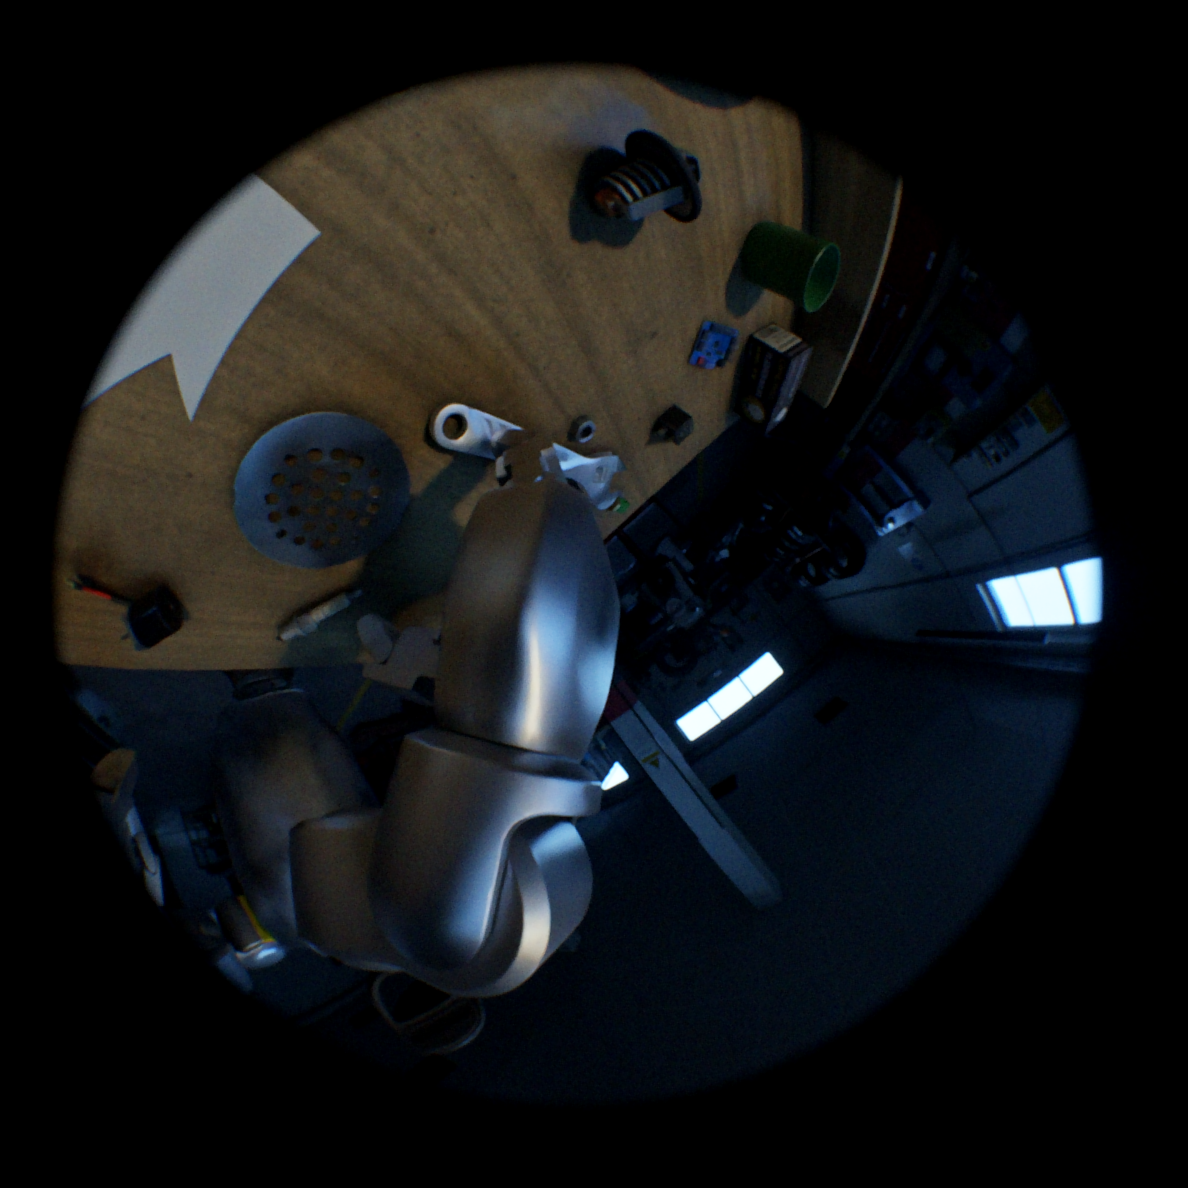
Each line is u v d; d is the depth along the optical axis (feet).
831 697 13.125
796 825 7.352
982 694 3.623
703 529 12.140
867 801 5.524
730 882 6.923
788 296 0.421
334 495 0.440
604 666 0.326
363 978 4.821
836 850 4.900
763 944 3.524
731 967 3.315
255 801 0.462
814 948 2.384
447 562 0.826
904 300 1.360
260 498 0.311
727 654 21.227
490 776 0.165
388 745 10.548
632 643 22.188
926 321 1.273
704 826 6.162
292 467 0.324
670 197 0.182
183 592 0.273
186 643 0.321
